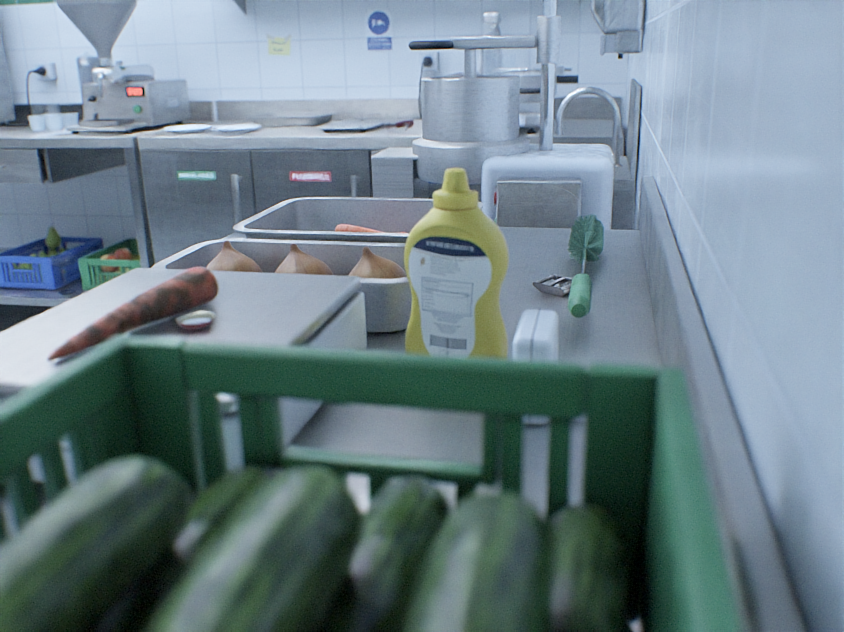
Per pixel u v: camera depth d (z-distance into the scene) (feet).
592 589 1.029
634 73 8.173
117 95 10.814
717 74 2.065
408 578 1.083
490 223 2.356
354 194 9.433
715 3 2.161
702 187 2.271
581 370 1.242
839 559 0.888
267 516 0.906
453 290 2.376
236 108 11.956
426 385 1.299
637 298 3.204
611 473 1.278
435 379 1.293
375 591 1.029
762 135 1.444
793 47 1.230
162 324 2.156
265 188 9.864
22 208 13.394
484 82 5.189
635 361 2.572
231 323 2.151
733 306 1.667
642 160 5.744
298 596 0.834
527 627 0.772
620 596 1.066
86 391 1.303
